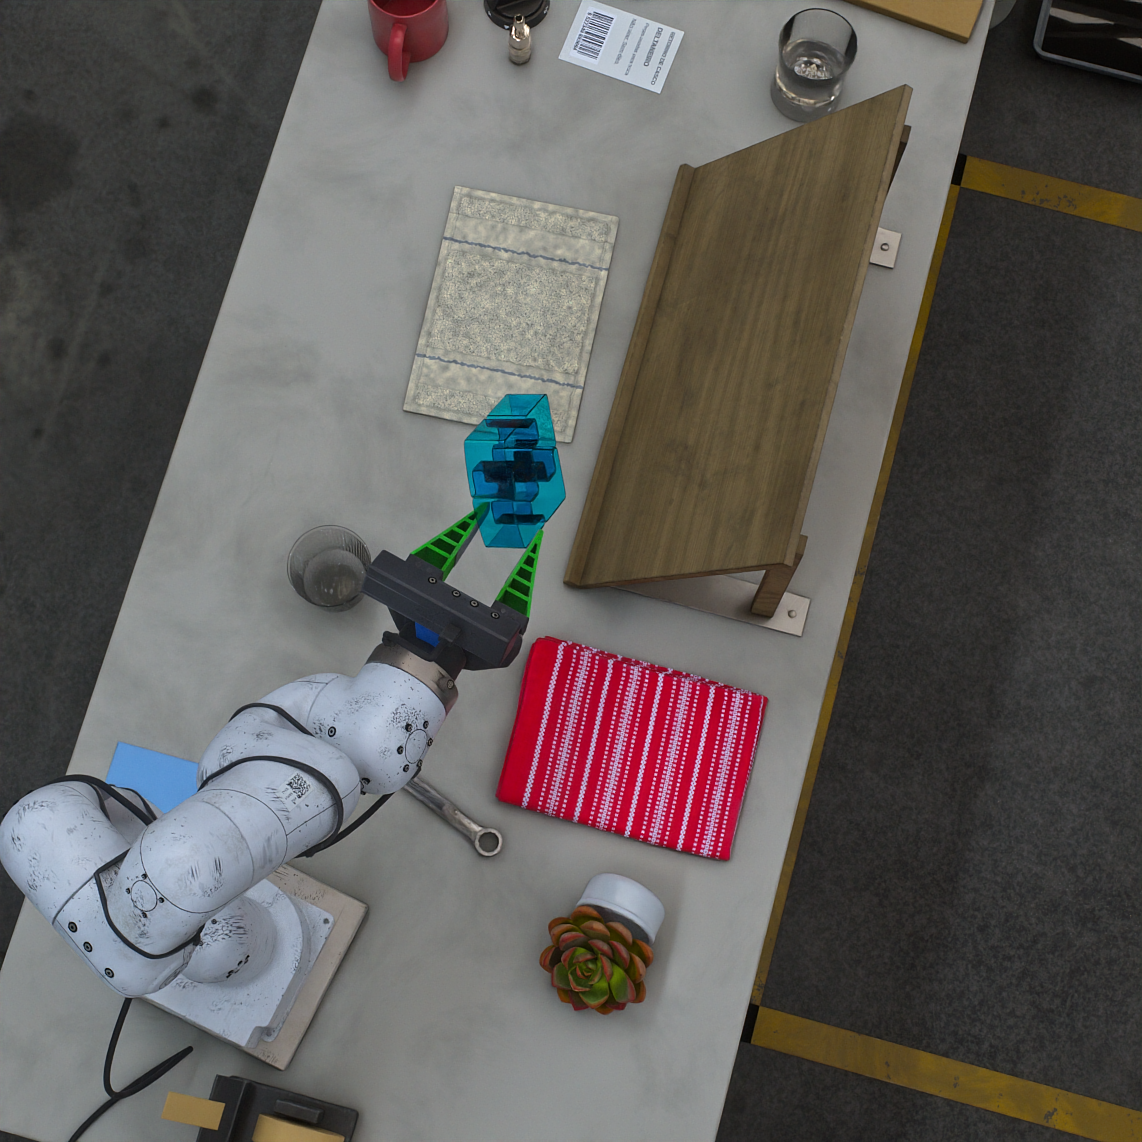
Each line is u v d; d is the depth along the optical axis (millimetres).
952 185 2988
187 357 2922
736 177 2056
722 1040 1940
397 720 1591
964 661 2822
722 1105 1927
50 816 1495
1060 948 2730
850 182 1874
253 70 3028
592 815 1974
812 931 2734
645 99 2169
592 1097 1927
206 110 3013
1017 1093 2685
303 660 2025
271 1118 1832
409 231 2133
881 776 2784
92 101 3015
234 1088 1866
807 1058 2695
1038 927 2737
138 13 3049
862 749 2792
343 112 2164
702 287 2035
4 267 2953
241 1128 1900
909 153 2156
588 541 2041
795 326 1866
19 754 2787
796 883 2749
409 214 2137
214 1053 1936
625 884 1900
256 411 2086
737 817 1977
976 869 2755
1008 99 3021
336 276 2121
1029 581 2849
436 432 2081
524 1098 1927
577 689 2007
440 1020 1943
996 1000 2714
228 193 2982
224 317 2110
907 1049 2698
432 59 2179
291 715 1606
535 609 2038
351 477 2070
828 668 2025
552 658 2007
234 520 2059
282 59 3032
